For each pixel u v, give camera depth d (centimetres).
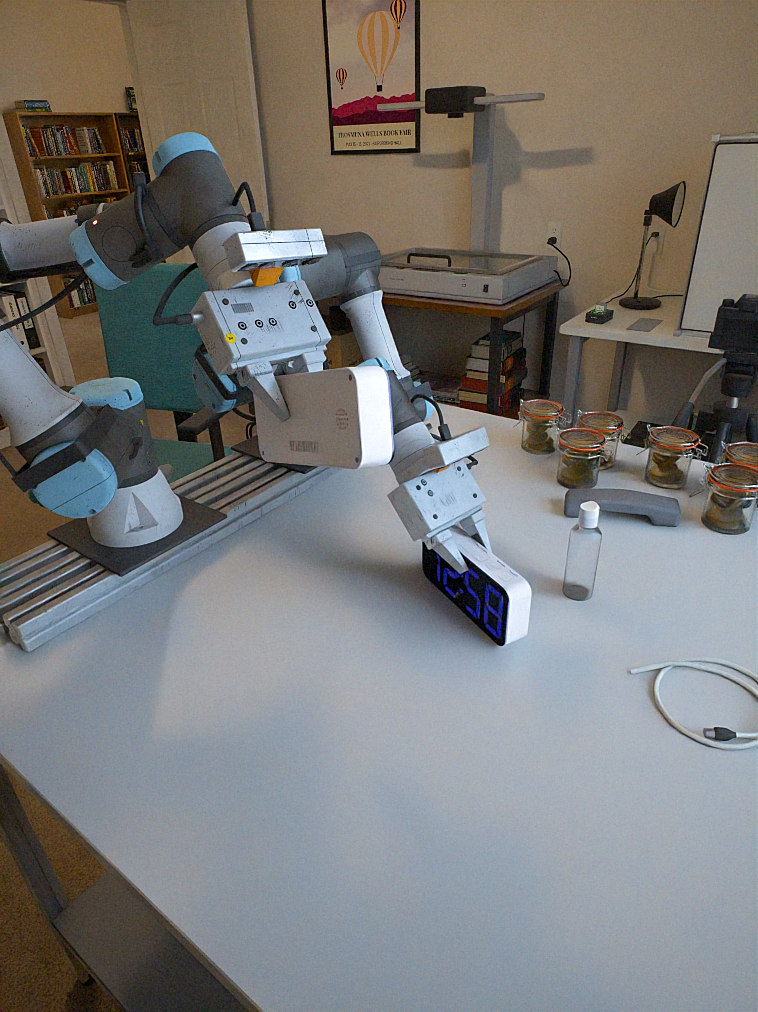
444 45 286.4
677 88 245.2
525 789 59.1
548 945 47.7
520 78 274.6
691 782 59.1
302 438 58.5
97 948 103.5
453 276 261.5
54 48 543.6
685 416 129.6
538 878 52.0
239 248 52.9
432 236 328.4
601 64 255.8
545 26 261.3
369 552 93.7
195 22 336.3
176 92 363.4
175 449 216.4
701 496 104.3
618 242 279.7
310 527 100.3
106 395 80.9
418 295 274.5
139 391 84.6
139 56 368.4
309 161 351.2
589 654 73.9
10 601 79.9
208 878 53.0
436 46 288.5
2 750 65.1
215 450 196.0
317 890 51.8
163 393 215.9
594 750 62.5
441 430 73.3
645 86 250.7
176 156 59.1
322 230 365.3
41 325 335.2
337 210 354.1
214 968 47.7
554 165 281.4
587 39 255.0
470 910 50.1
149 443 87.4
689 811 56.6
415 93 300.9
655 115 252.8
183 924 49.9
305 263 58.6
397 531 98.4
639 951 47.2
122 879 54.1
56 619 80.0
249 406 363.5
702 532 95.1
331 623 80.3
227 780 61.1
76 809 58.9
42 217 547.1
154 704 69.7
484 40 276.3
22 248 70.5
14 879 137.4
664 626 77.6
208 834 56.4
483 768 61.2
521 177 291.4
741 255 196.5
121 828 57.1
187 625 80.9
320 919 49.9
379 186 333.5
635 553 91.1
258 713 68.1
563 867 52.7
